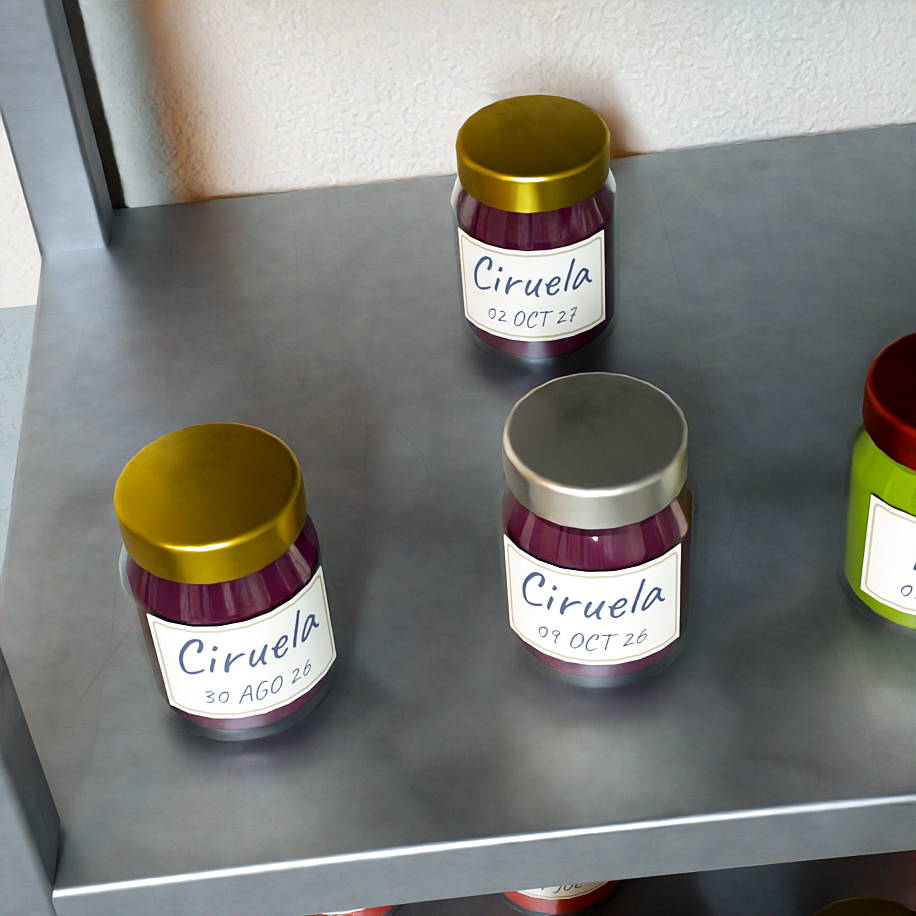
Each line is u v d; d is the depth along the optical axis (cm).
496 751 62.5
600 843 60.4
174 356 79.0
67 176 82.4
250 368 78.1
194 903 60.7
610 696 63.9
